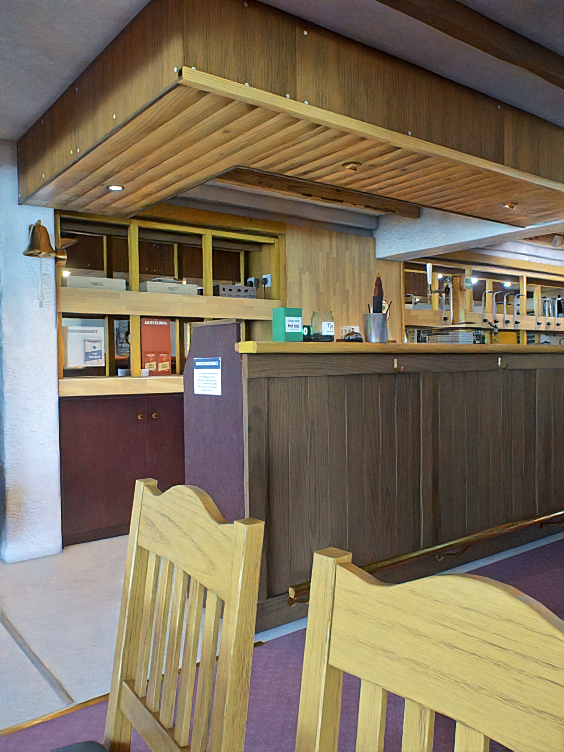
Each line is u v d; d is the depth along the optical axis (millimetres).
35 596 2800
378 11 2103
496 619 468
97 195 3149
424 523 2965
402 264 5267
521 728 445
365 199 4376
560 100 2844
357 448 2712
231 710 715
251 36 2010
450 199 3324
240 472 2390
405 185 3047
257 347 2263
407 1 1905
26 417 3330
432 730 513
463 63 2481
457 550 3113
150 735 877
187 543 847
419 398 2952
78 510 3567
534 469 3561
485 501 3280
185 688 818
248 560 726
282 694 1943
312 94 2167
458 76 2593
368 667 553
